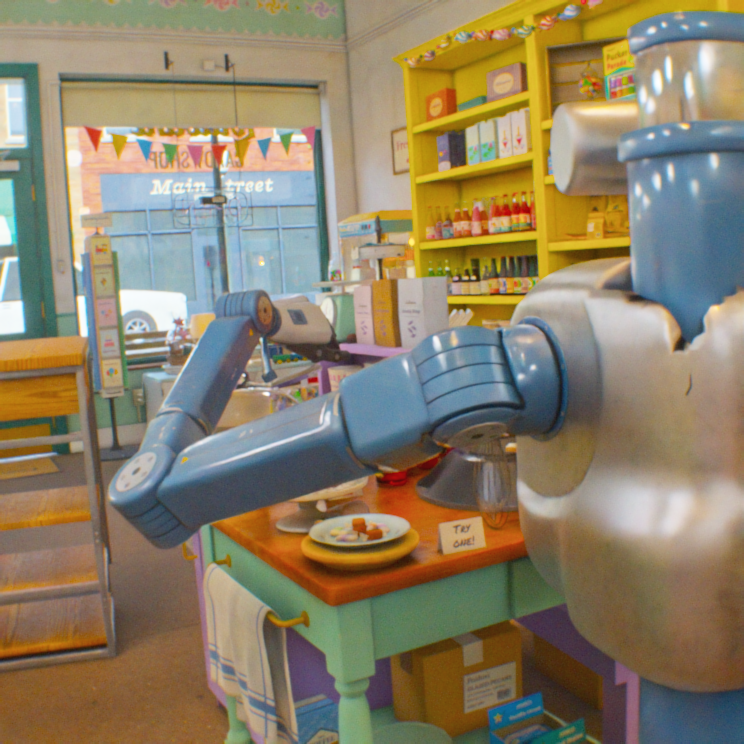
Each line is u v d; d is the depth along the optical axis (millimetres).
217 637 1544
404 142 6542
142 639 2879
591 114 1022
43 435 6188
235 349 1427
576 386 953
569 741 1620
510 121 4850
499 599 1332
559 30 4646
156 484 1140
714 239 801
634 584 799
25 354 2742
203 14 6553
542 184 4653
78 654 2711
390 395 989
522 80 4796
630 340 831
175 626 2982
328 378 2485
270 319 1538
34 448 6162
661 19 802
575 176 1034
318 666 1917
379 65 6748
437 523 1431
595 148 1016
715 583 760
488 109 4992
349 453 1015
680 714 859
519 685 1847
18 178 5990
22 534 4210
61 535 4167
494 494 1495
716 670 772
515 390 972
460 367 957
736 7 3505
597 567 855
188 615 3079
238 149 6832
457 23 5802
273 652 1392
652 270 836
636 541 797
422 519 1460
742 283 808
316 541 1282
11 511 2785
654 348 803
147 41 6360
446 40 5061
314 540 1287
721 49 802
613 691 1885
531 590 1344
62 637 2756
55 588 2672
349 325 2366
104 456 5975
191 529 1177
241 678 1442
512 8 4627
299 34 6950
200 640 2854
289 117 7064
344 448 1014
